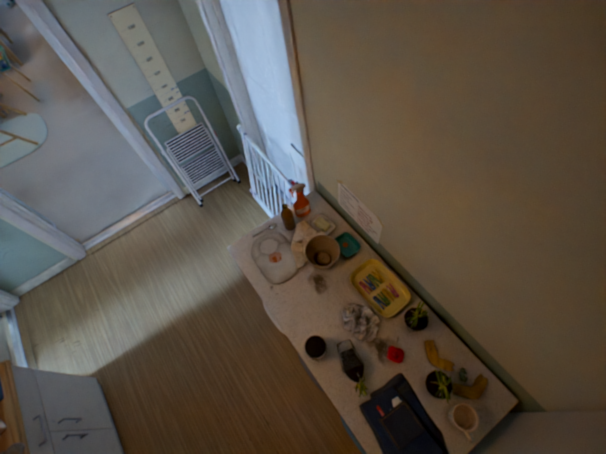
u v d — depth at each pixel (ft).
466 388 4.183
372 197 4.342
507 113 2.068
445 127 2.566
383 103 3.028
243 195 9.789
